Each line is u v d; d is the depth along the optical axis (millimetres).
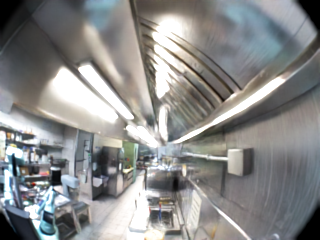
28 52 202
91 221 1441
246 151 289
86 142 4841
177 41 277
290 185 91
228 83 229
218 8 112
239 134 375
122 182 3600
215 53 204
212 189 534
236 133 397
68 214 1202
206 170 678
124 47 523
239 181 319
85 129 801
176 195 1804
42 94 384
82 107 803
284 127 156
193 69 343
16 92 194
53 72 440
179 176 1718
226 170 435
